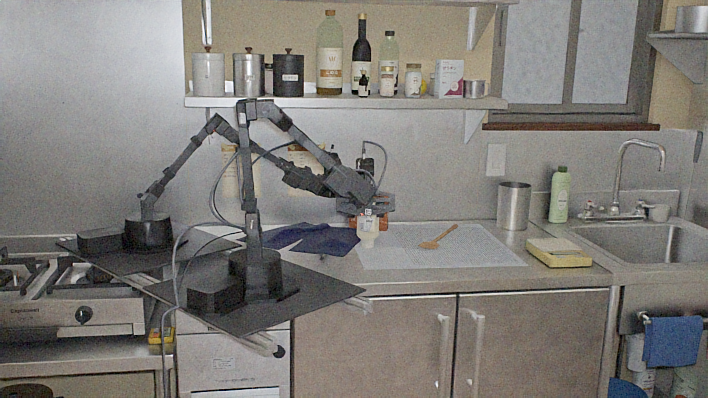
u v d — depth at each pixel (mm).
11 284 2055
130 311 1739
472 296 1787
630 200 2457
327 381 1777
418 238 2140
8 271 1889
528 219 2410
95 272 1930
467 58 2252
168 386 1752
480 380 1854
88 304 1716
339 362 1769
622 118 2432
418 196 2341
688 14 2138
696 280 1903
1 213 2123
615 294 1901
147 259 1764
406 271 1827
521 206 2238
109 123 2111
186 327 1680
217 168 2201
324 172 2085
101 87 2081
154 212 1925
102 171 2143
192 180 2197
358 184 1524
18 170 2100
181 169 2183
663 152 2094
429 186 2339
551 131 2364
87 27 2032
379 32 2183
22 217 2137
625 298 1902
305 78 2179
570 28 2335
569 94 2393
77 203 2155
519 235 2202
